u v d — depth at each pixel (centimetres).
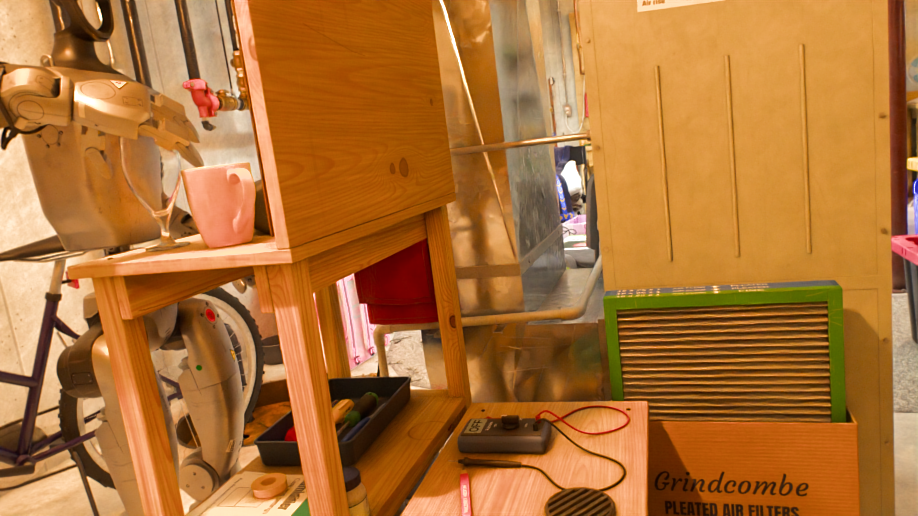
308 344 83.0
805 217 117.3
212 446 128.5
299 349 82.8
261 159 80.6
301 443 85.5
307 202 82.1
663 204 124.0
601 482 92.4
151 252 93.1
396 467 110.7
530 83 166.6
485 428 107.0
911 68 547.6
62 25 238.9
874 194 113.5
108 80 83.4
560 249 193.3
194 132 91.9
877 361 118.6
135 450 94.3
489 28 136.8
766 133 116.5
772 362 115.8
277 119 77.1
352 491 93.7
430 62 126.9
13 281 222.8
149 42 287.5
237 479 112.0
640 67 120.4
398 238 120.2
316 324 85.1
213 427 127.5
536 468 98.0
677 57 118.3
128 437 94.2
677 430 119.3
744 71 115.6
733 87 116.6
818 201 116.3
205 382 125.1
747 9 113.6
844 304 118.4
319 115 86.2
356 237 93.8
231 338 271.3
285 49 79.6
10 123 77.2
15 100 75.9
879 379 119.0
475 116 141.2
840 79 111.6
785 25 112.4
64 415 175.1
